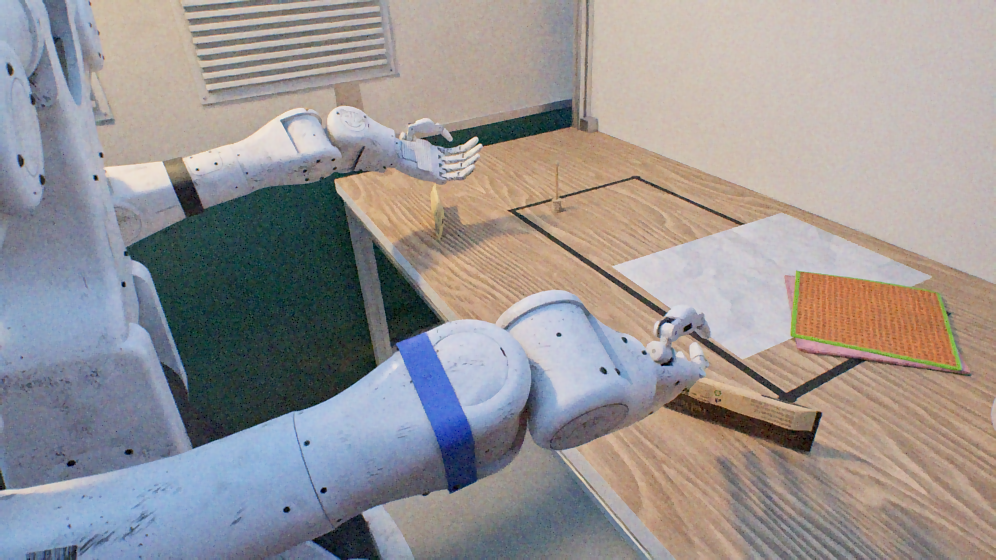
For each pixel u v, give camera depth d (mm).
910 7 915
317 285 1623
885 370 762
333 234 1582
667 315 509
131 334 553
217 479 336
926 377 747
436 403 356
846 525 572
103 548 311
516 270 1027
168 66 1233
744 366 780
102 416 552
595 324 447
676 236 1110
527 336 408
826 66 1058
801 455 648
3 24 335
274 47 1315
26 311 510
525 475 1554
